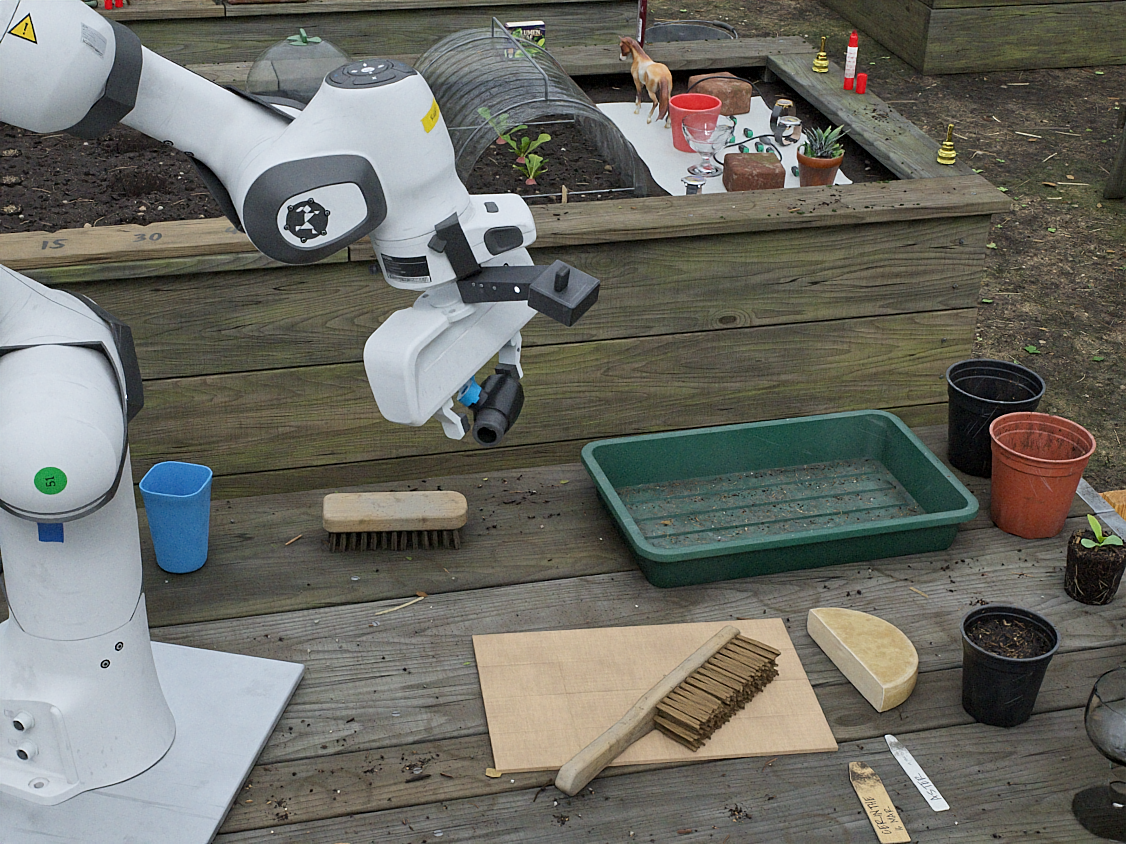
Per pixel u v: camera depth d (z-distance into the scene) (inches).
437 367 58.37
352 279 120.33
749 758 62.62
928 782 61.71
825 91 150.09
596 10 202.22
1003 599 71.83
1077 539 71.75
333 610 69.76
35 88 50.60
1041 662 63.04
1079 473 74.52
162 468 71.56
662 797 60.68
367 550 73.59
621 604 70.71
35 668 58.08
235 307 119.14
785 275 128.77
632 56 150.48
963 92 230.31
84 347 54.59
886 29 245.81
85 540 55.29
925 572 73.39
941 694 66.19
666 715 63.14
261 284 118.83
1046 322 169.23
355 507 73.18
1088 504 78.57
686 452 78.86
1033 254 184.01
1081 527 76.86
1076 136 216.87
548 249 122.98
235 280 118.23
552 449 130.66
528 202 133.45
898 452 79.74
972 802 60.93
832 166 134.81
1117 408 154.65
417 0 195.54
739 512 76.99
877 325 132.74
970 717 65.05
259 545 73.67
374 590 71.05
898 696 64.99
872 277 130.72
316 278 119.63
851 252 129.26
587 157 141.95
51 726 58.38
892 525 72.51
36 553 55.49
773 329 130.59
